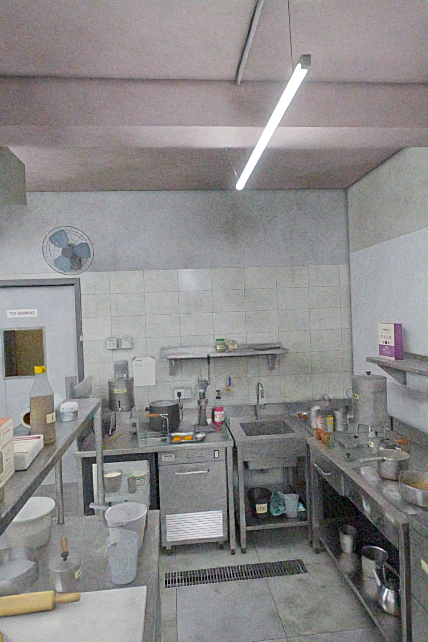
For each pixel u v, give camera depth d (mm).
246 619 2367
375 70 1893
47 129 1881
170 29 1566
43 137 1962
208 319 3652
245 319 3686
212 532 3024
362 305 3552
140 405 3599
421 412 2763
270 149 2775
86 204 3536
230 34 1608
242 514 3005
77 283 3529
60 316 3601
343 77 1940
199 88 1910
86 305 3544
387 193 3076
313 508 2966
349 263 3774
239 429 3259
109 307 3564
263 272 3698
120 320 3575
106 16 1485
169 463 2966
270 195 3698
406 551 1787
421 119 2022
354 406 2828
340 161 3057
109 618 1236
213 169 3119
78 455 2867
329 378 3770
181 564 2911
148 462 2897
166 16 1497
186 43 1651
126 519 1729
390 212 3045
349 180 3524
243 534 3007
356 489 2242
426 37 1673
